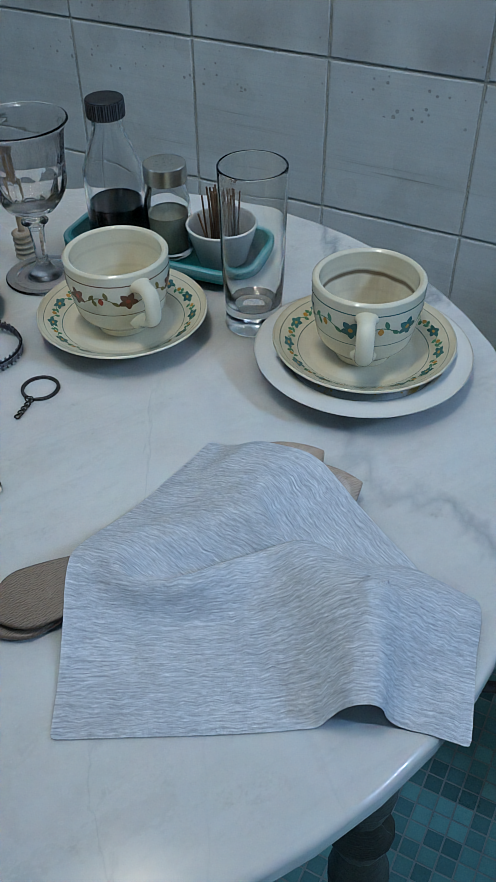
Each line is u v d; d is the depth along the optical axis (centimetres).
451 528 55.3
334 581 47.5
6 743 44.6
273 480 54.5
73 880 39.5
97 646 48.7
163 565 51.3
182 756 43.9
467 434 62.1
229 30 111.5
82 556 50.4
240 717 45.4
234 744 44.4
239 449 58.2
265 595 50.0
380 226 118.4
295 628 48.0
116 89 125.3
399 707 45.0
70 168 138.7
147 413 64.3
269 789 42.6
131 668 47.7
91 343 69.5
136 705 46.0
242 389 66.3
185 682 47.0
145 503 56.8
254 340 71.1
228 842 40.7
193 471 58.7
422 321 68.3
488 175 106.9
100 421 63.7
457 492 57.7
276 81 112.7
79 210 88.8
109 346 69.2
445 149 107.5
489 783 120.1
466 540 54.5
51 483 58.9
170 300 73.7
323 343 67.6
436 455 60.4
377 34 102.9
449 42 99.6
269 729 44.9
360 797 42.2
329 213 121.0
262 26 109.0
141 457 60.7
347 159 114.7
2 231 85.7
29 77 131.4
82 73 126.4
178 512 54.5
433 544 54.3
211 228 76.8
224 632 49.4
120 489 58.4
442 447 61.1
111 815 41.7
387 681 44.1
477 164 106.7
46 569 49.9
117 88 125.1
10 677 47.5
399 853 113.1
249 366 68.5
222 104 118.5
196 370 68.2
